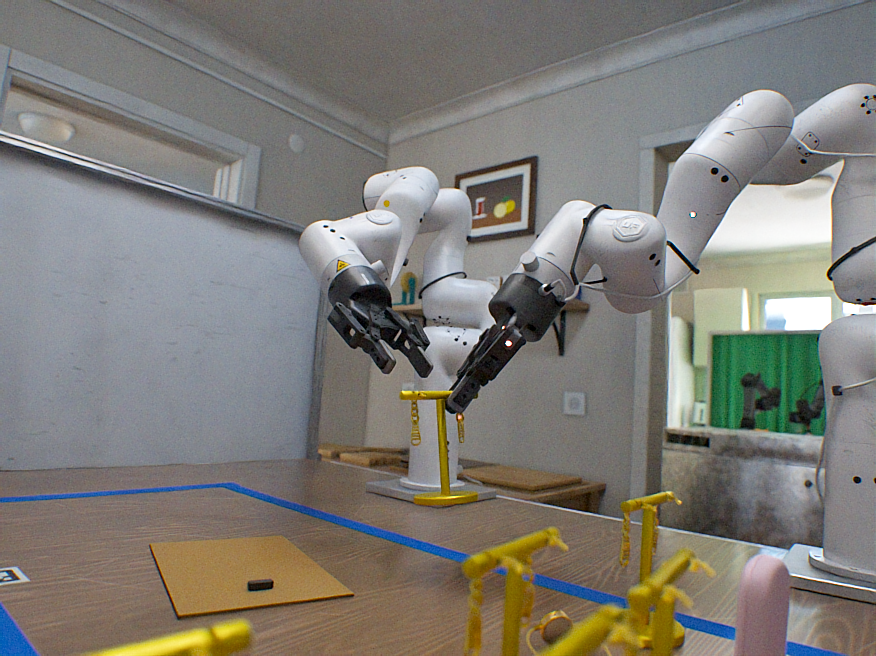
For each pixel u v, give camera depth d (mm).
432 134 2951
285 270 1457
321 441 2786
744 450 2090
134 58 2115
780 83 1878
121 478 1013
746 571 373
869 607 561
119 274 1140
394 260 874
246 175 2475
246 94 2490
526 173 2518
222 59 2391
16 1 1805
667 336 4056
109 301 1125
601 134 2310
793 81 1851
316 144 2787
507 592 309
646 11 2015
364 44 2355
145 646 159
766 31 1924
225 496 938
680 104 2105
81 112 2047
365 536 754
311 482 1137
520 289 642
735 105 687
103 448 1108
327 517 846
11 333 995
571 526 894
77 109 2032
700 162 657
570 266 654
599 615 209
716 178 652
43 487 877
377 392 2985
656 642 271
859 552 620
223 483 1050
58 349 1054
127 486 948
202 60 2329
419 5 2084
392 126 3078
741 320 4865
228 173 2509
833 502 655
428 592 557
